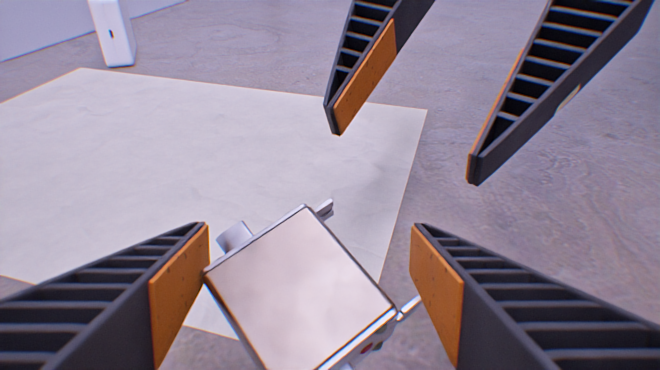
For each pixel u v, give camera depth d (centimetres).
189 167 34.7
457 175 33.8
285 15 74.9
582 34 17.3
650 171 34.3
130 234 28.1
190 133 39.4
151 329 10.6
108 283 10.8
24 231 28.3
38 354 7.1
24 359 6.9
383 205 30.6
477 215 29.7
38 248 27.0
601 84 49.2
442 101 45.3
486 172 16.9
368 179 33.3
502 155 16.9
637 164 35.1
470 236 28.0
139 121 41.4
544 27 17.9
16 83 49.4
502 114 16.3
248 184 32.7
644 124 41.0
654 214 29.8
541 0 84.6
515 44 61.4
